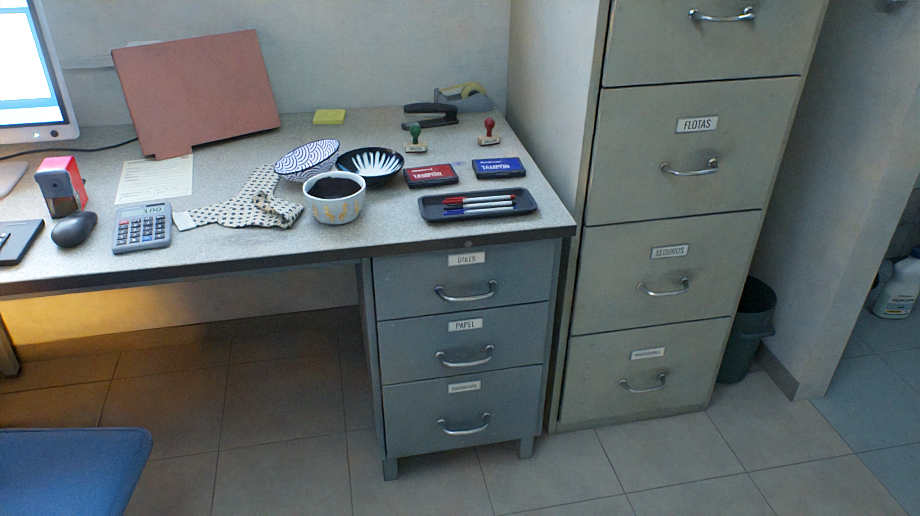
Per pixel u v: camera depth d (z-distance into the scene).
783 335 1.935
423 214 1.297
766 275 1.984
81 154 1.555
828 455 1.764
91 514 1.077
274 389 1.953
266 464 1.729
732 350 1.899
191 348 2.100
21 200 1.371
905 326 2.211
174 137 1.537
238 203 1.355
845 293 1.720
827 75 1.661
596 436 1.813
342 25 1.695
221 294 2.054
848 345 2.130
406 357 1.433
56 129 1.401
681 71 1.284
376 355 1.433
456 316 1.399
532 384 1.555
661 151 1.373
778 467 1.732
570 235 1.317
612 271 1.522
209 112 1.570
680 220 1.481
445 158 1.549
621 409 1.792
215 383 1.972
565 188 1.471
